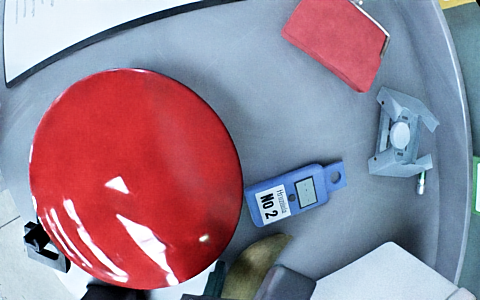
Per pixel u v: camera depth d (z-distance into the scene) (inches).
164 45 9.28
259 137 10.49
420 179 11.75
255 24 9.54
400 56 10.57
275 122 10.45
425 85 10.98
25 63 8.21
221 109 10.08
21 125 8.92
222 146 7.41
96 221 6.88
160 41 9.22
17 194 9.47
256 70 9.93
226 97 10.01
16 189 9.42
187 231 7.48
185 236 7.51
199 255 7.91
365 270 11.30
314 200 10.42
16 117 8.79
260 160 10.68
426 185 12.36
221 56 9.66
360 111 10.84
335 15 8.85
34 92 8.75
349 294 10.28
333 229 11.86
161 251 7.47
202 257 7.98
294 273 4.62
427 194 12.52
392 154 9.54
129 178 6.76
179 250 7.62
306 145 10.81
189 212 7.35
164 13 8.87
